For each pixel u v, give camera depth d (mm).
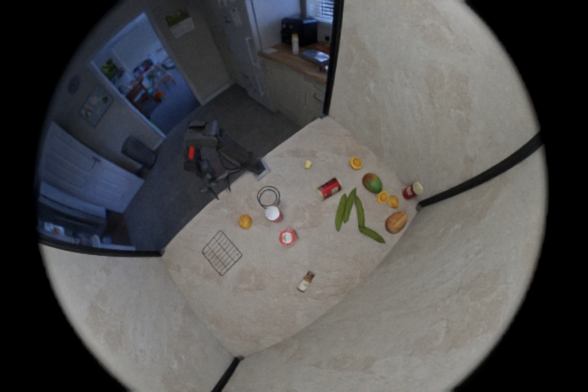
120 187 1426
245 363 449
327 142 865
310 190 788
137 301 342
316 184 795
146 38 1621
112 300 213
